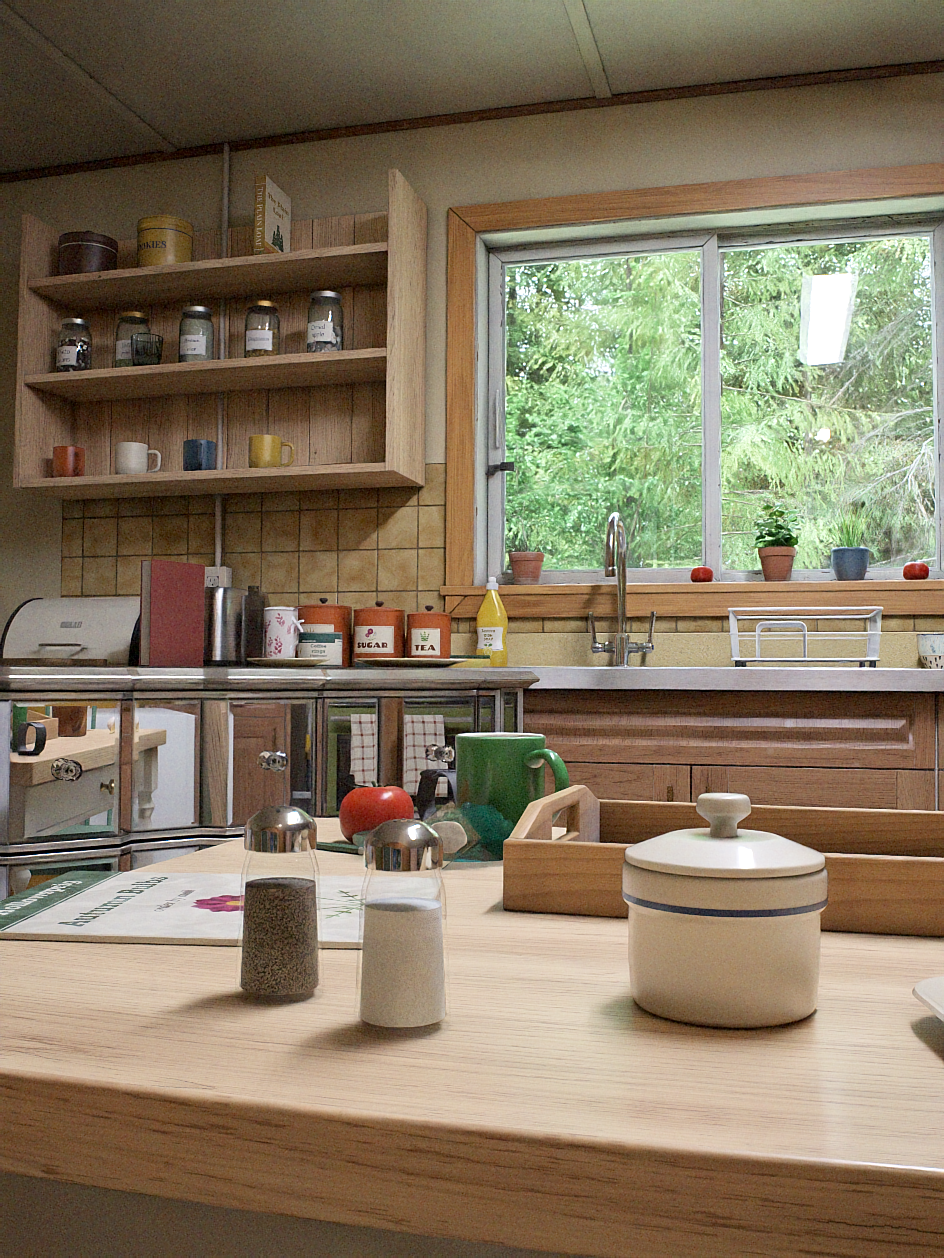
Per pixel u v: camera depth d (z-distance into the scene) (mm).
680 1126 384
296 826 532
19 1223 472
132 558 3243
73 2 2503
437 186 3054
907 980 568
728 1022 488
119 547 3254
